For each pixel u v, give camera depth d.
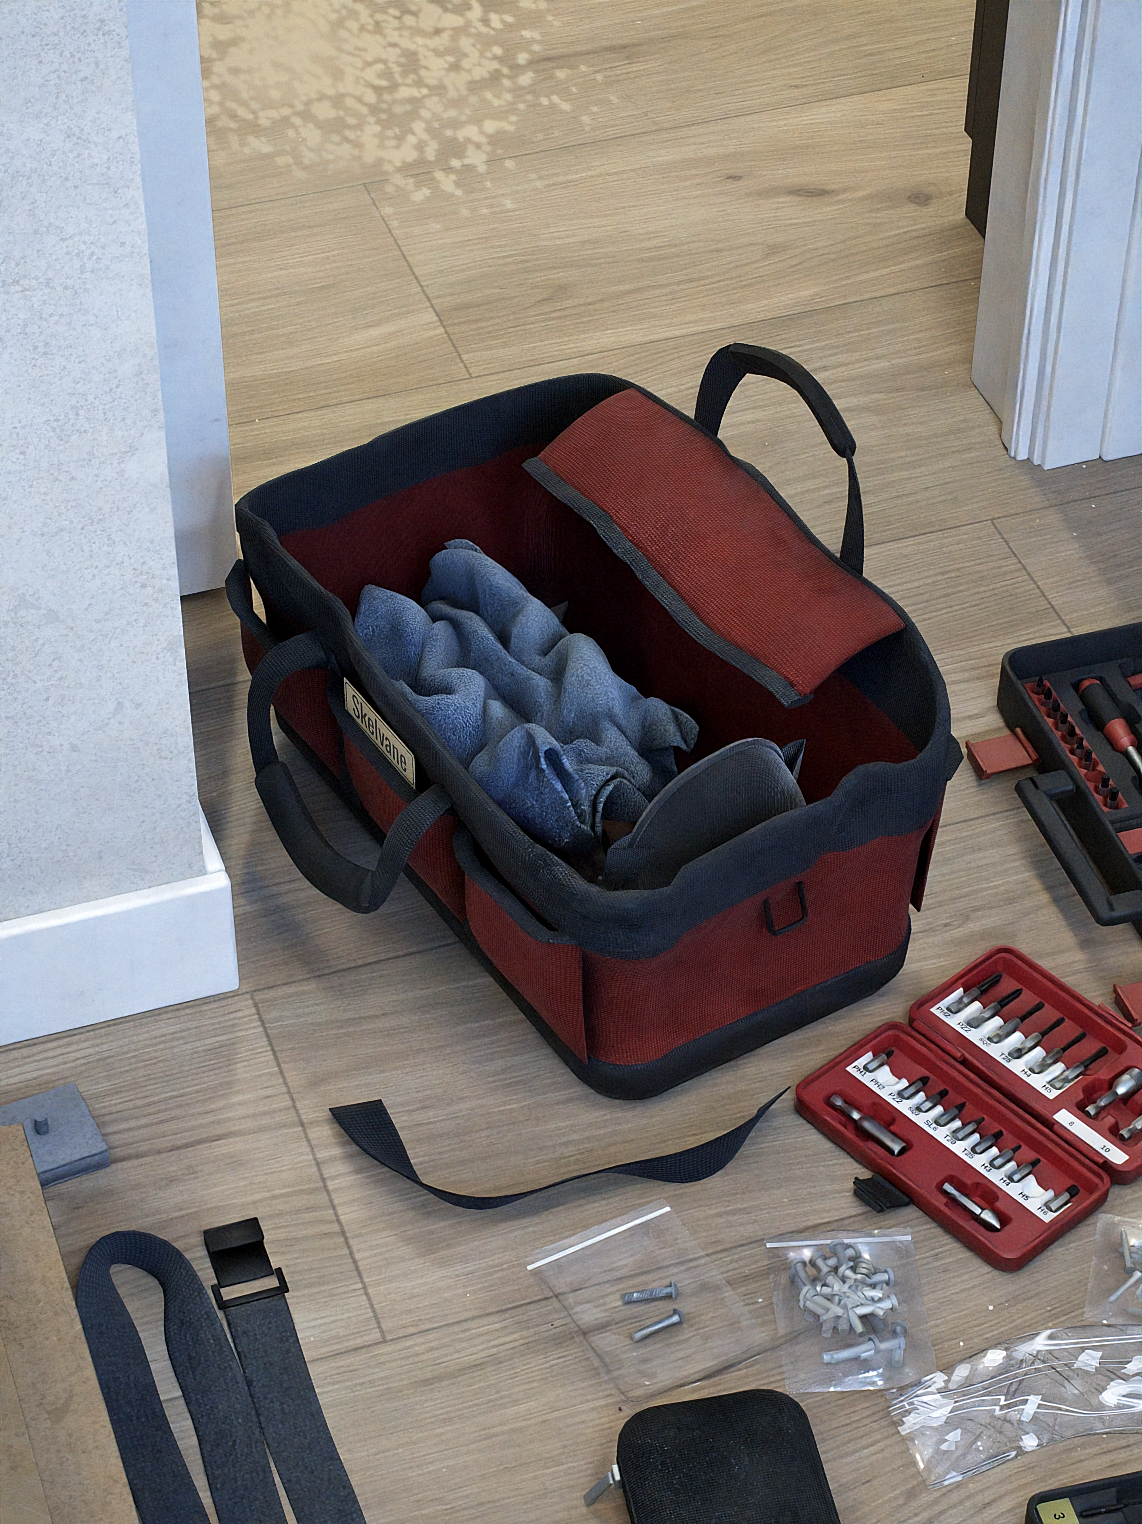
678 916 2.051
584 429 2.320
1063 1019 2.213
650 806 2.090
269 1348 2.025
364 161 3.002
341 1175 2.128
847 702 2.225
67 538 1.979
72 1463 1.802
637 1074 2.140
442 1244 2.087
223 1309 2.048
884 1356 1.992
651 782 2.251
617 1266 2.075
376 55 3.134
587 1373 2.015
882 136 3.036
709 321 2.821
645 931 2.042
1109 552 2.596
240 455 2.682
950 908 2.307
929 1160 2.121
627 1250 2.084
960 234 2.920
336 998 2.242
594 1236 2.093
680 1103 2.174
